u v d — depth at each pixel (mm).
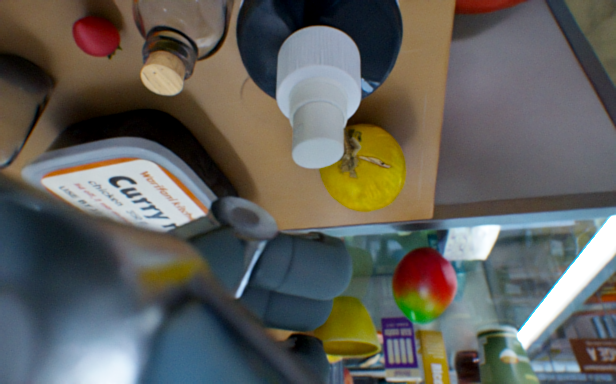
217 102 302
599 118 493
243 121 318
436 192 479
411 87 286
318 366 107
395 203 409
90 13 246
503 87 550
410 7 237
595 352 1373
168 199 325
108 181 306
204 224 80
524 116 516
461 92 560
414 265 448
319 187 390
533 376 687
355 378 1127
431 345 747
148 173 297
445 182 484
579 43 565
